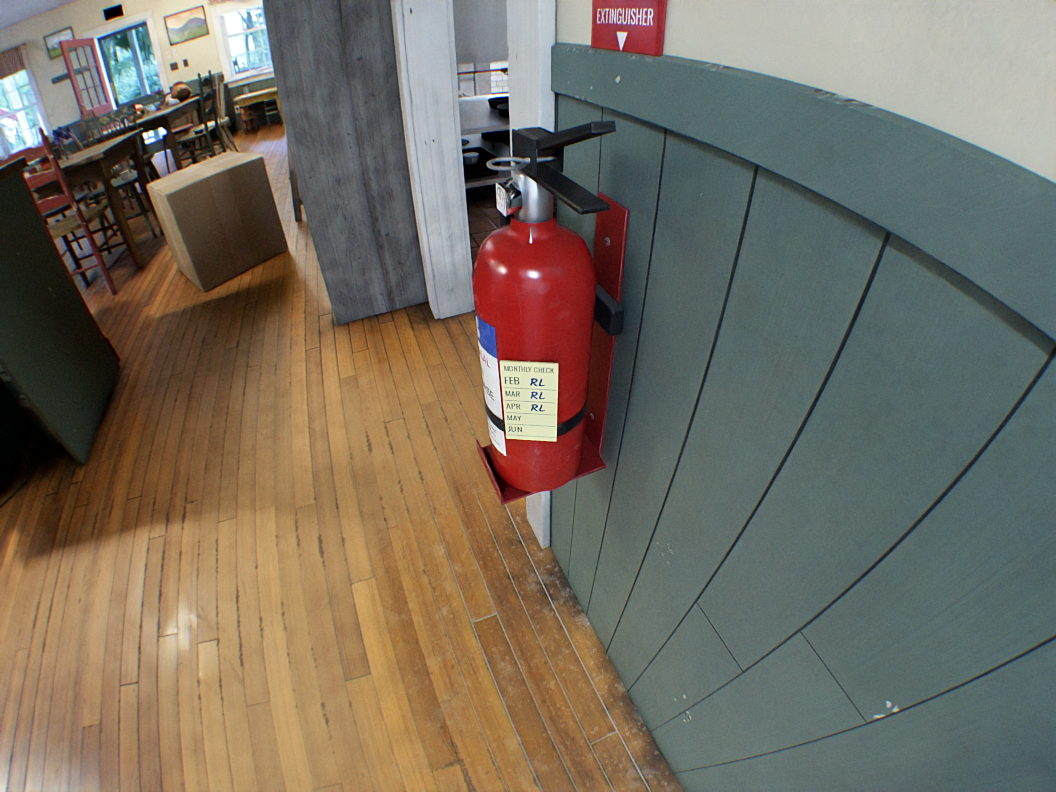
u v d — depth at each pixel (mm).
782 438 281
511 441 481
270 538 999
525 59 419
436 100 1201
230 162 1827
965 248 138
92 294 1993
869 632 231
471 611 899
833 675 265
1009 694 138
